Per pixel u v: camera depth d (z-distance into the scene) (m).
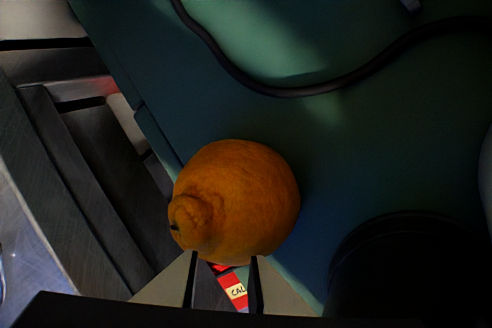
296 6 0.209
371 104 0.205
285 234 0.204
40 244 0.242
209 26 0.236
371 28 0.195
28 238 0.247
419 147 0.199
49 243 0.242
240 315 0.068
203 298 0.391
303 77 0.218
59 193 0.266
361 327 0.067
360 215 0.223
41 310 0.061
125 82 0.282
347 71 0.206
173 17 0.246
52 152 0.295
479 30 0.172
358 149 0.215
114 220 0.309
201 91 0.251
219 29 0.234
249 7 0.222
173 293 0.112
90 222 0.291
